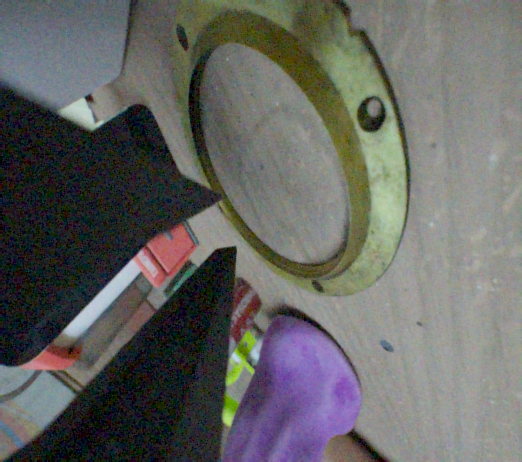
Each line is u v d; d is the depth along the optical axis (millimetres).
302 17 54
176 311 59
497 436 94
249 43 64
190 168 163
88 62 110
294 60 59
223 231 189
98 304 213
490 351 73
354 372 156
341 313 128
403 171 58
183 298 63
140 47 119
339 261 91
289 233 119
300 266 126
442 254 66
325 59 56
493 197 51
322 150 75
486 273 61
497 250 56
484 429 97
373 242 78
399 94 52
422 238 68
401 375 120
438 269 70
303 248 117
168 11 90
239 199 137
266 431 141
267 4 58
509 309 62
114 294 225
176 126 141
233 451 145
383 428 185
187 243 259
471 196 53
